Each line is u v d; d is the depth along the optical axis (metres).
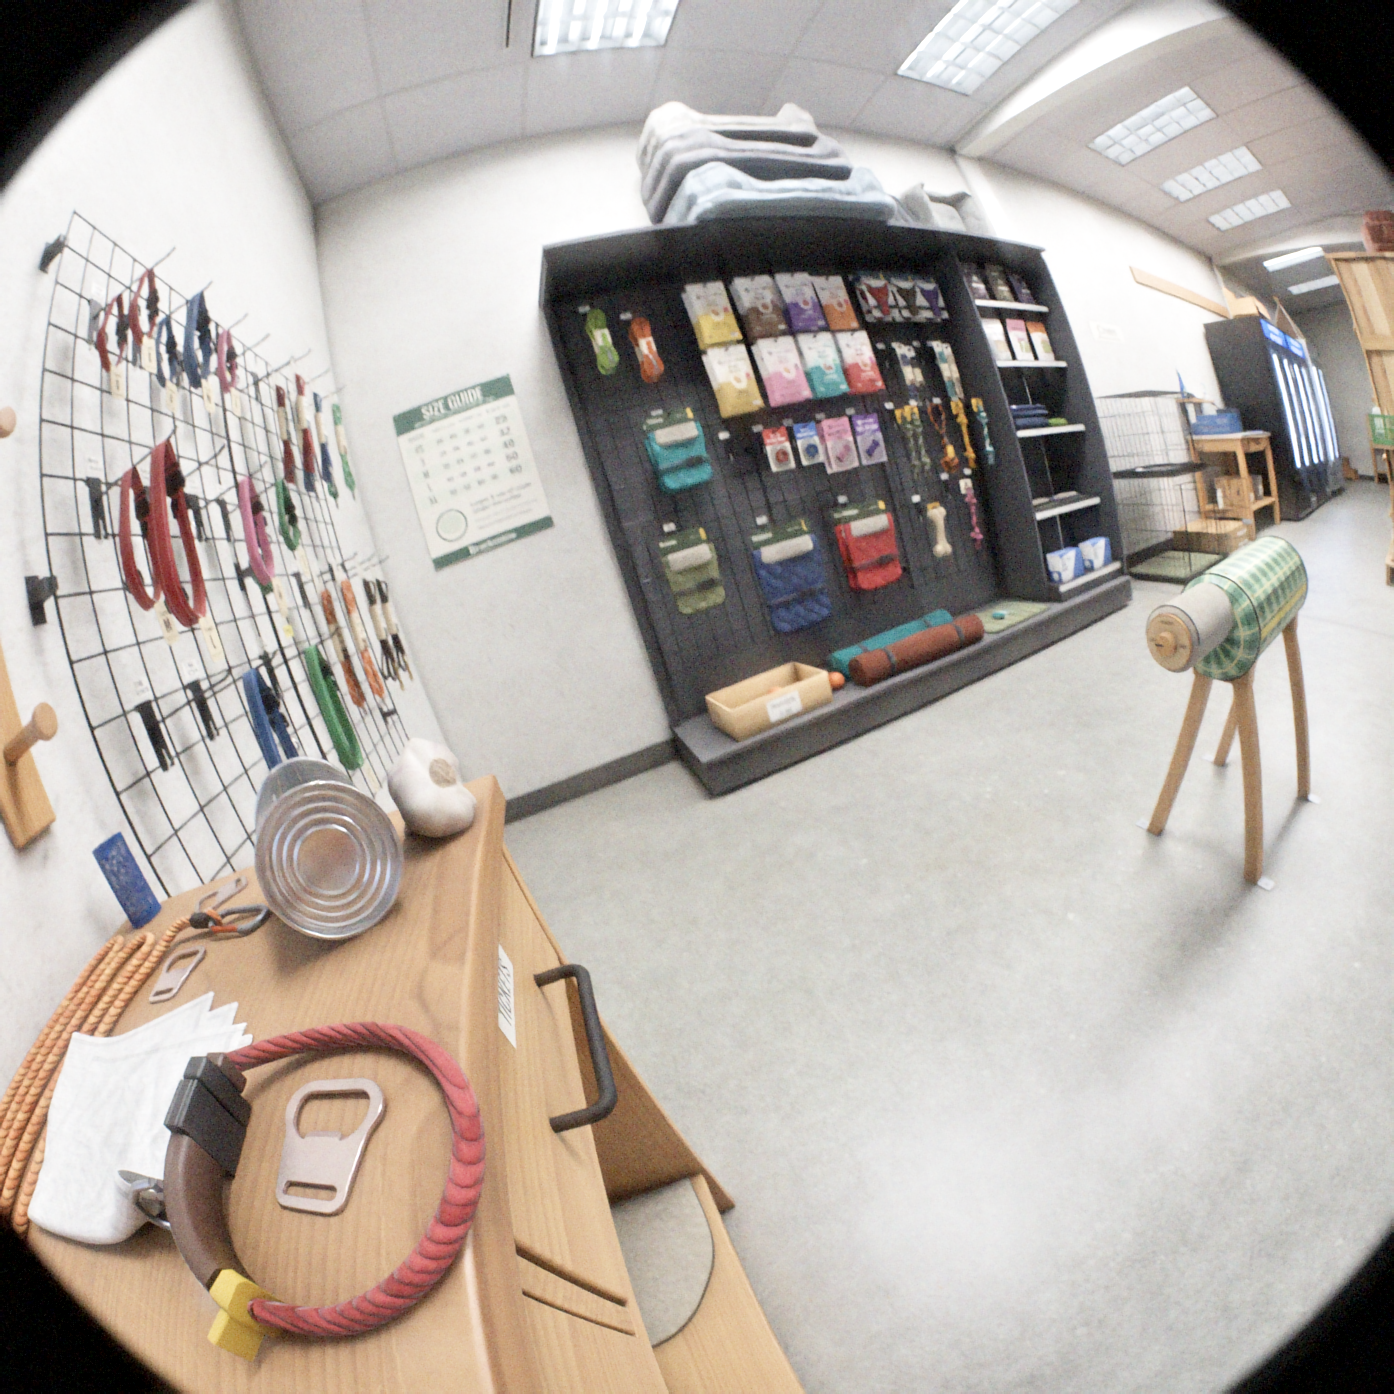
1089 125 1.540
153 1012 0.190
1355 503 3.027
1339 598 1.588
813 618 2.274
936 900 1.225
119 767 0.410
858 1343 0.360
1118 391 2.866
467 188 1.636
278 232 1.046
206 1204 0.069
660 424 1.951
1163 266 2.847
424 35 0.715
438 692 2.160
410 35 0.682
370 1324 0.053
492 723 2.251
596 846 1.967
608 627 2.304
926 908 1.213
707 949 1.318
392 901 0.266
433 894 0.279
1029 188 2.341
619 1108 0.532
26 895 0.198
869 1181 0.638
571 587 2.227
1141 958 0.806
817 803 1.820
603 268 1.725
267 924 0.282
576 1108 0.286
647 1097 0.538
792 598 2.231
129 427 0.427
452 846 0.332
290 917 0.227
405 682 1.895
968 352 2.245
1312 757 0.953
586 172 1.764
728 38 1.174
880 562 2.309
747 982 1.175
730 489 2.287
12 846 0.197
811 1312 0.434
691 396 2.152
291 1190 0.097
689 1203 0.545
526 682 2.257
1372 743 0.807
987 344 2.107
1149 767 1.325
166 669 0.558
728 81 1.501
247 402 0.931
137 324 0.303
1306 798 0.853
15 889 0.184
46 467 0.278
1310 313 3.544
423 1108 0.138
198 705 0.570
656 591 2.297
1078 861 1.139
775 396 2.096
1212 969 0.680
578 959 1.398
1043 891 1.106
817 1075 0.883
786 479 2.343
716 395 2.067
